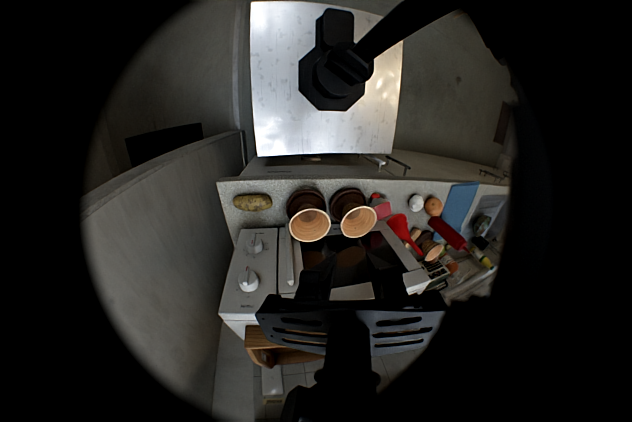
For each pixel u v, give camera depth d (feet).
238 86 2.931
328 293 0.528
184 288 1.149
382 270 0.421
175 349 0.765
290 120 1.441
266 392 1.067
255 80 1.183
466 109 4.112
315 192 1.309
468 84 3.626
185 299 1.121
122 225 0.593
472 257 3.009
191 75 2.490
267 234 1.352
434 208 1.579
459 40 2.801
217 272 1.933
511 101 4.099
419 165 2.586
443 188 1.702
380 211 1.395
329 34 0.954
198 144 1.701
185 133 3.107
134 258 0.656
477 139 4.846
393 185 1.524
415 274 1.045
